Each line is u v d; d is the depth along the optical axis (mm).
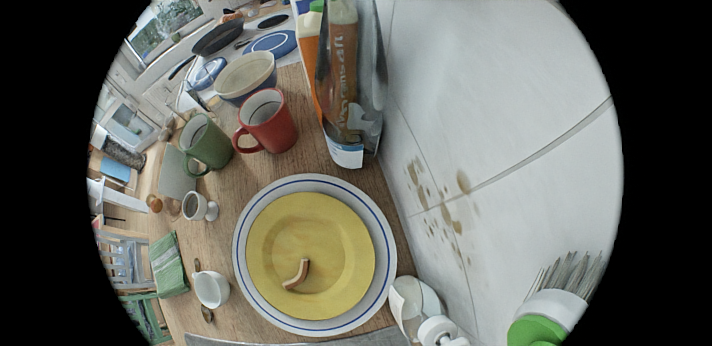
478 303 102
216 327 194
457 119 97
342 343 201
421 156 161
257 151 291
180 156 253
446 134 114
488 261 92
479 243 101
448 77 90
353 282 220
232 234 263
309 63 183
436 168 140
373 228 253
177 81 945
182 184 252
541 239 50
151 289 816
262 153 315
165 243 232
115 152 802
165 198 280
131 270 485
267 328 207
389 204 283
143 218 1086
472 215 105
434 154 138
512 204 69
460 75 80
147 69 697
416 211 210
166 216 266
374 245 246
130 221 1050
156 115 1164
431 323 112
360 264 229
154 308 733
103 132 569
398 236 266
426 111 129
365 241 238
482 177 89
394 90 172
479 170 90
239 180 297
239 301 221
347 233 244
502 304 74
